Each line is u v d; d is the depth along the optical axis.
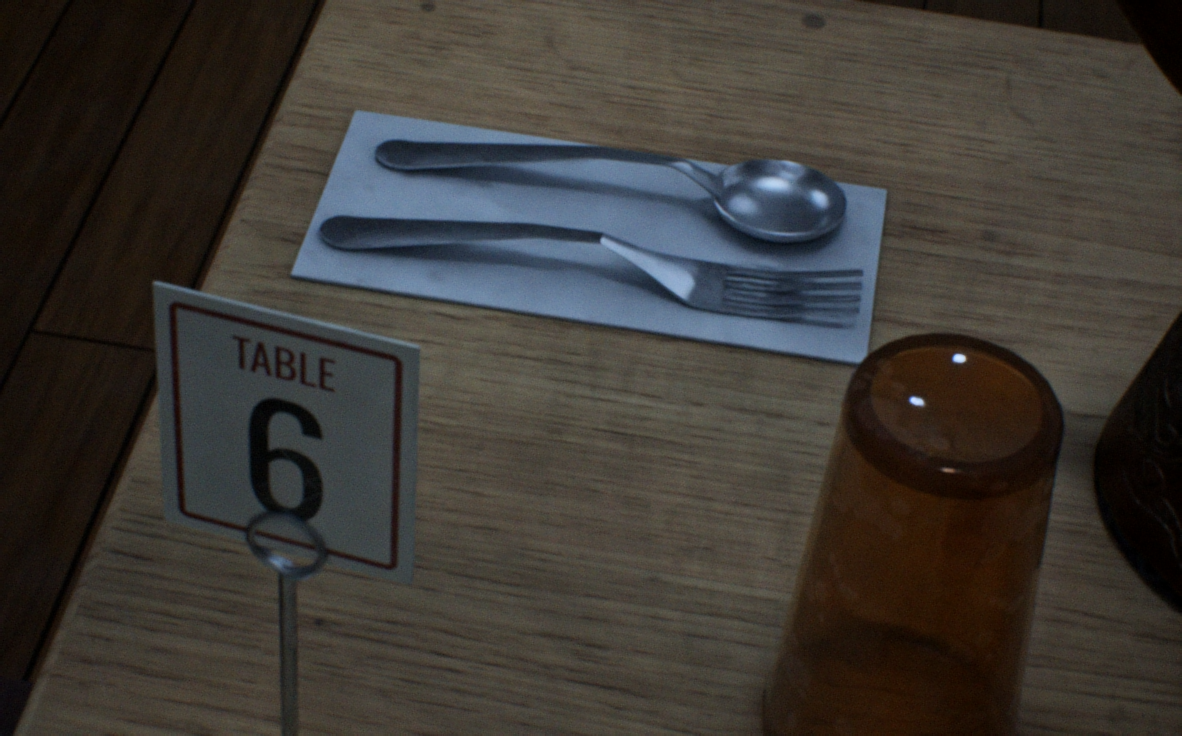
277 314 0.563
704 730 0.782
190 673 0.786
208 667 0.789
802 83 1.036
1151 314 0.942
